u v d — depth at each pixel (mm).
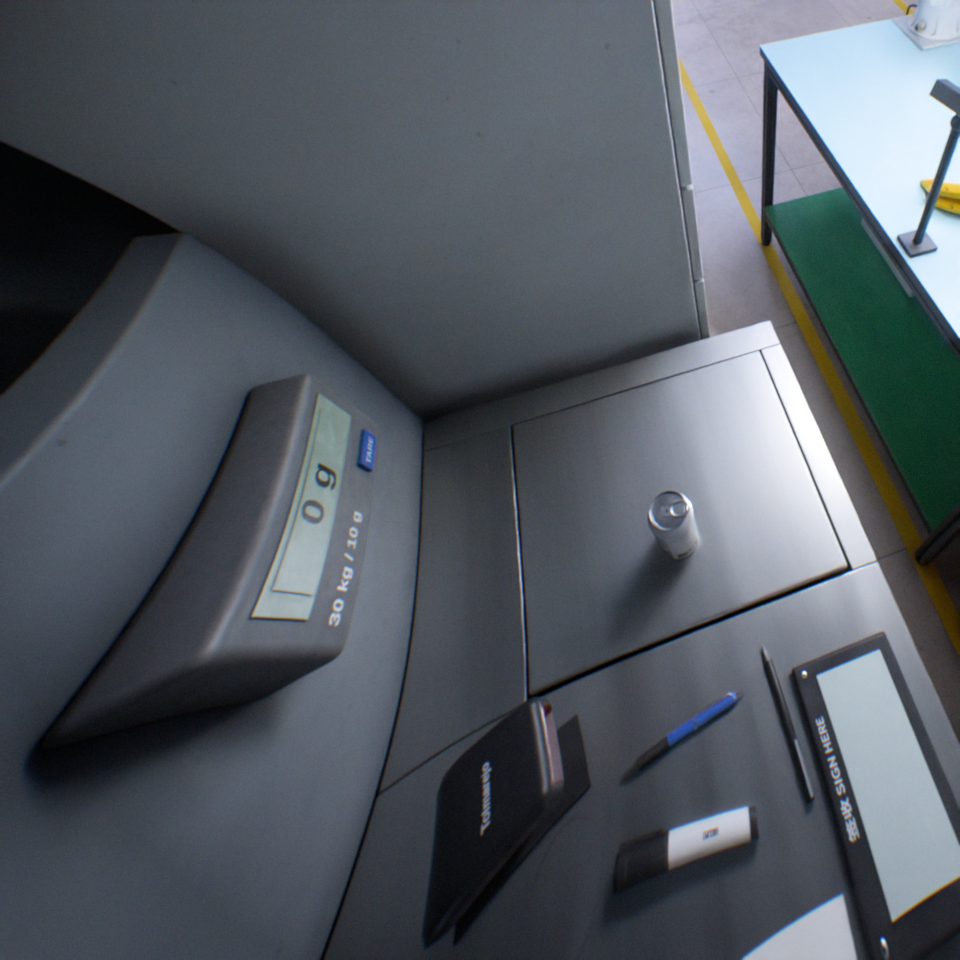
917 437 1532
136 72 480
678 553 692
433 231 652
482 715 654
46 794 427
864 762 611
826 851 592
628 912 581
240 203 564
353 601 539
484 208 650
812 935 573
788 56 1610
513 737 489
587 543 749
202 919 504
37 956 439
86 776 438
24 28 461
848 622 693
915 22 1641
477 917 591
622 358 970
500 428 862
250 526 467
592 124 612
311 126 526
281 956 564
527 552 744
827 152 1367
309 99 510
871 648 667
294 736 546
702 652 678
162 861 476
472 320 783
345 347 746
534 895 591
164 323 496
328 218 599
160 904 481
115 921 463
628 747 631
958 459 1493
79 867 444
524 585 722
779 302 2107
